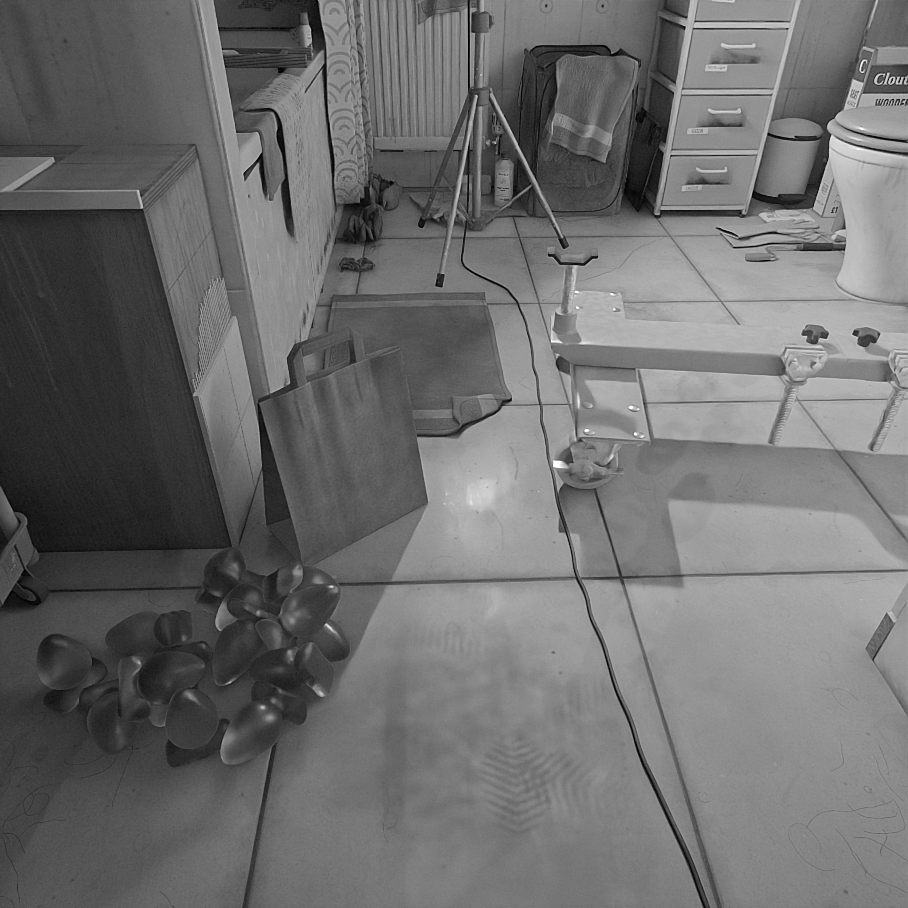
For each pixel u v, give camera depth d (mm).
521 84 2626
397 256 2256
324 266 2113
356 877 793
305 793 869
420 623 1080
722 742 925
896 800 865
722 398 1593
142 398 1019
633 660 1027
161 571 1164
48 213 856
